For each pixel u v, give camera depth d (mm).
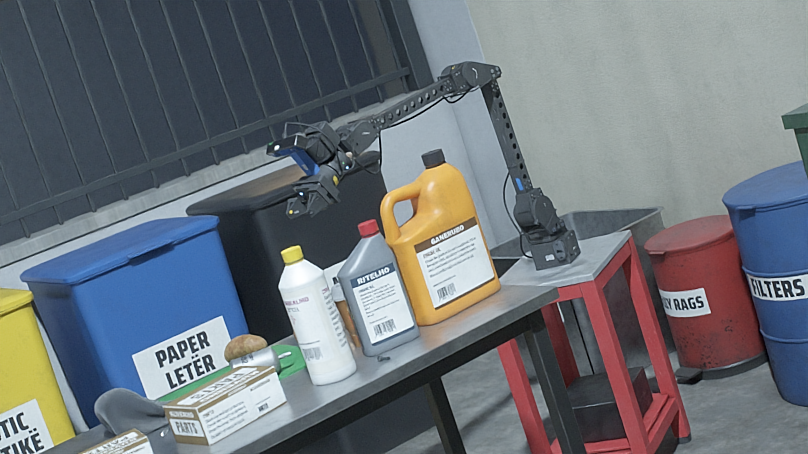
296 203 2775
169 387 3742
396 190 2441
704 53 3908
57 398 3565
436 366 2320
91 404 3950
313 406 2163
